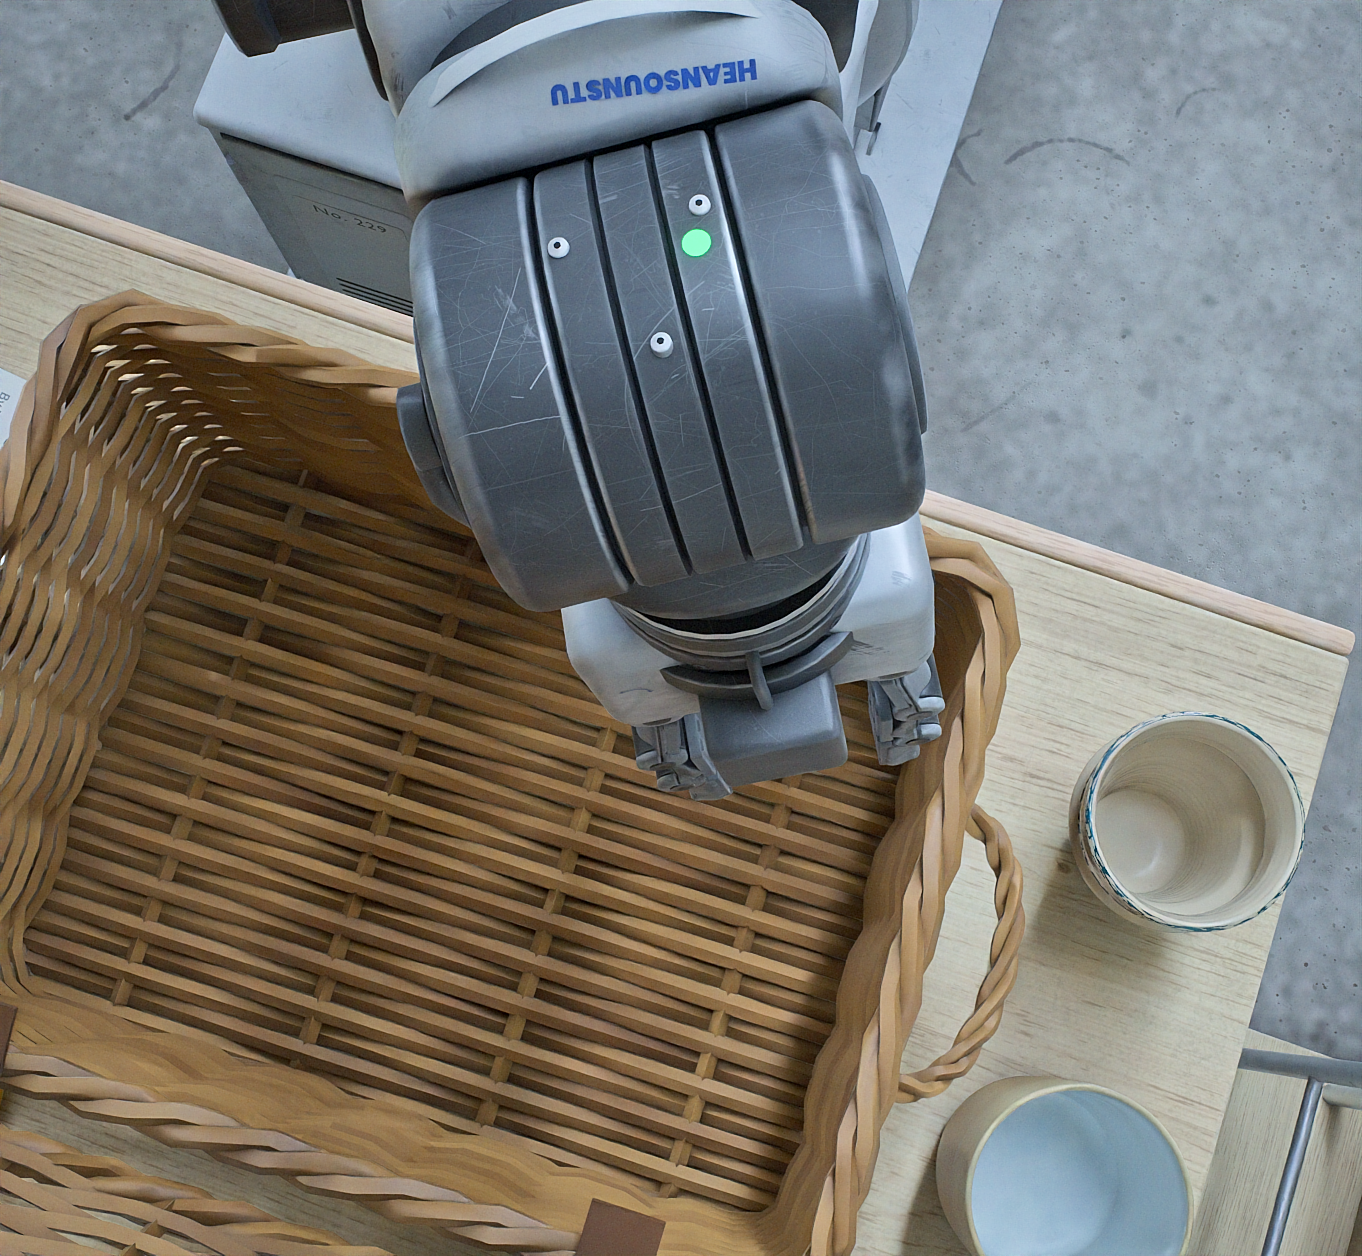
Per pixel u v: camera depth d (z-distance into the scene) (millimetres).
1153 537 1690
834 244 273
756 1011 713
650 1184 708
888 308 275
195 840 738
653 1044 717
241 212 1767
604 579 300
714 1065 715
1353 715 1654
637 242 277
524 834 732
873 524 302
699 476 282
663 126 297
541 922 722
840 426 279
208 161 1779
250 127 1125
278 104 1126
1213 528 1692
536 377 276
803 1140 699
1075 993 727
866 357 274
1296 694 751
